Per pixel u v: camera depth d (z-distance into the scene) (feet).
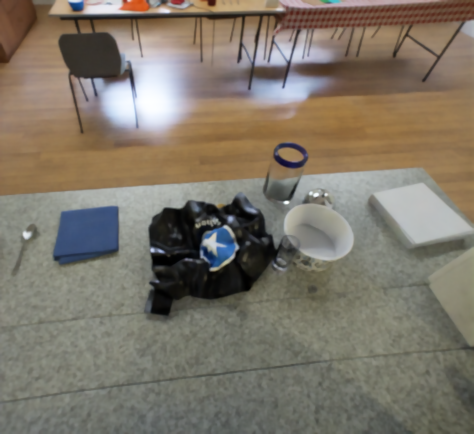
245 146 7.652
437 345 1.886
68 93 9.167
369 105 9.016
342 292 2.098
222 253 2.063
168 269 2.012
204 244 2.183
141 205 2.573
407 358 1.832
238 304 2.028
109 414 1.620
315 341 1.881
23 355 1.800
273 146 7.673
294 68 10.480
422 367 1.804
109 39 6.190
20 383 1.708
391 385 1.738
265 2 7.555
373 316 1.990
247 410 1.643
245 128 8.148
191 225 2.308
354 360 1.815
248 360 1.803
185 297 2.052
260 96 9.231
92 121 8.244
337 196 2.680
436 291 2.075
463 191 6.761
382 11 7.786
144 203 2.588
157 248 2.199
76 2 7.023
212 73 10.132
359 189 2.741
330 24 7.907
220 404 1.658
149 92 9.271
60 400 1.658
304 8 7.467
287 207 2.587
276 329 1.924
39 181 6.734
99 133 7.901
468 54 11.290
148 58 10.788
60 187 6.626
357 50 11.522
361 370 1.782
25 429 1.580
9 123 8.124
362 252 2.308
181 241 2.305
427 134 8.118
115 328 1.910
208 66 10.458
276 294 2.077
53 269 2.168
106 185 6.689
